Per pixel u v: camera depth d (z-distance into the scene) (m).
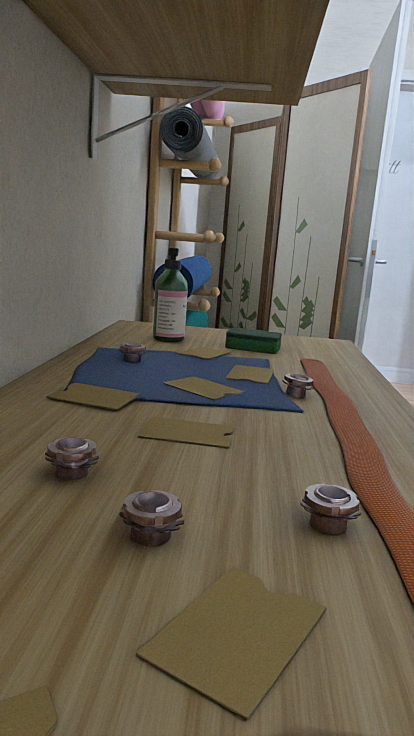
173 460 0.484
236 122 3.108
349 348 1.095
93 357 0.833
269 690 0.244
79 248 0.917
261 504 0.416
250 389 0.725
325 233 2.121
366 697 0.244
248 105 3.084
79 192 0.890
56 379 0.709
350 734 0.225
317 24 0.621
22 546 0.338
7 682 0.237
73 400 0.616
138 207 1.333
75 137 0.848
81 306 0.957
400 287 4.590
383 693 0.247
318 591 0.317
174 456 0.493
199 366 0.835
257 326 2.948
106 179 1.037
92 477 0.439
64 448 0.426
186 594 0.305
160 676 0.247
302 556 0.351
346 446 0.540
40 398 0.627
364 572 0.339
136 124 0.909
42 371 0.742
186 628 0.275
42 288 0.772
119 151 1.111
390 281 4.586
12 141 0.639
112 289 1.159
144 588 0.307
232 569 0.328
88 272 0.979
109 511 0.388
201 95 0.890
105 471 0.451
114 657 0.256
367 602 0.310
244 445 0.533
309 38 0.665
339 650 0.272
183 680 0.243
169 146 1.304
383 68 2.308
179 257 2.134
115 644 0.264
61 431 0.531
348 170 2.005
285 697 0.241
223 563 0.337
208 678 0.245
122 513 0.354
